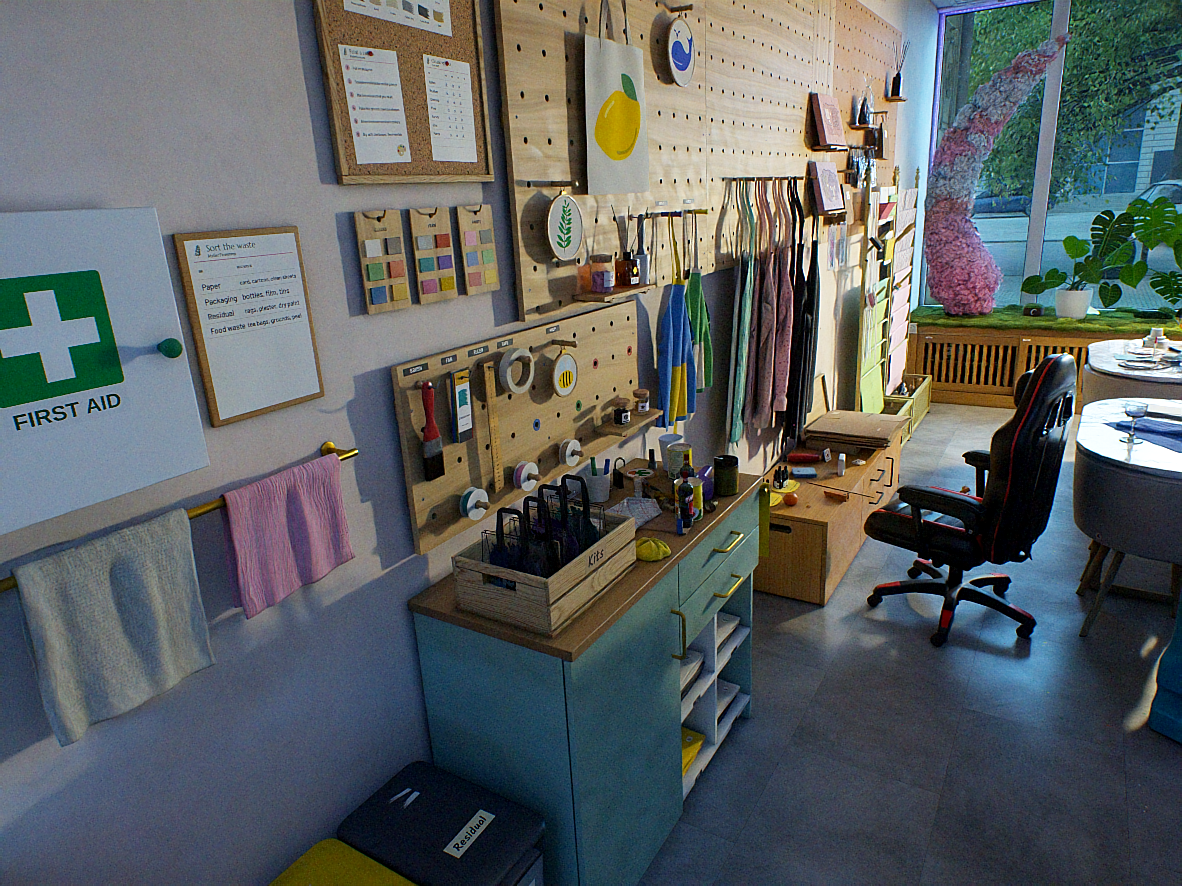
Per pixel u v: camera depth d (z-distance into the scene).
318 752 1.590
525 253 1.929
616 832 1.810
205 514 1.317
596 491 2.250
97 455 1.023
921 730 2.560
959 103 7.354
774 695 2.780
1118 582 3.408
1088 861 2.038
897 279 5.415
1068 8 5.854
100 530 1.174
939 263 6.258
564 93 1.992
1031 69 5.616
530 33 1.848
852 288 4.911
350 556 1.494
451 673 1.750
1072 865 2.029
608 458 2.481
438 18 1.624
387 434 1.653
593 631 1.588
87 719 1.116
